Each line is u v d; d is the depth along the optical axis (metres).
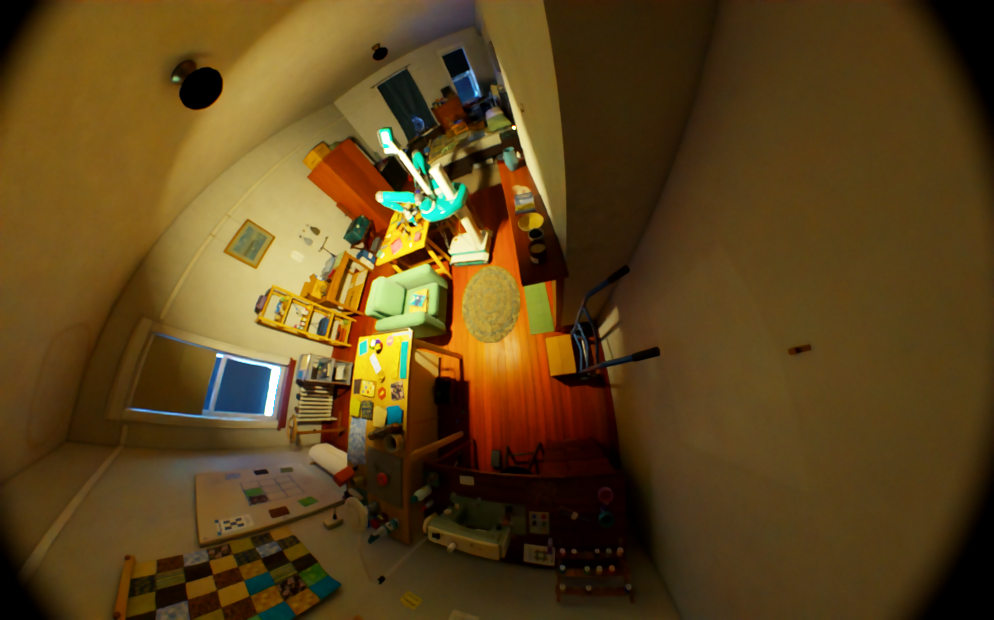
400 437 0.931
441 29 2.093
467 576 0.471
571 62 0.177
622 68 0.168
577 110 0.251
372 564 0.464
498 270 2.238
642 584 0.267
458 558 0.584
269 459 1.125
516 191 1.013
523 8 0.149
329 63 1.180
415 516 0.923
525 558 0.532
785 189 0.093
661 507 0.422
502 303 2.042
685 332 0.410
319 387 2.177
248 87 0.567
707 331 0.322
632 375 0.824
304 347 2.221
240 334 1.413
